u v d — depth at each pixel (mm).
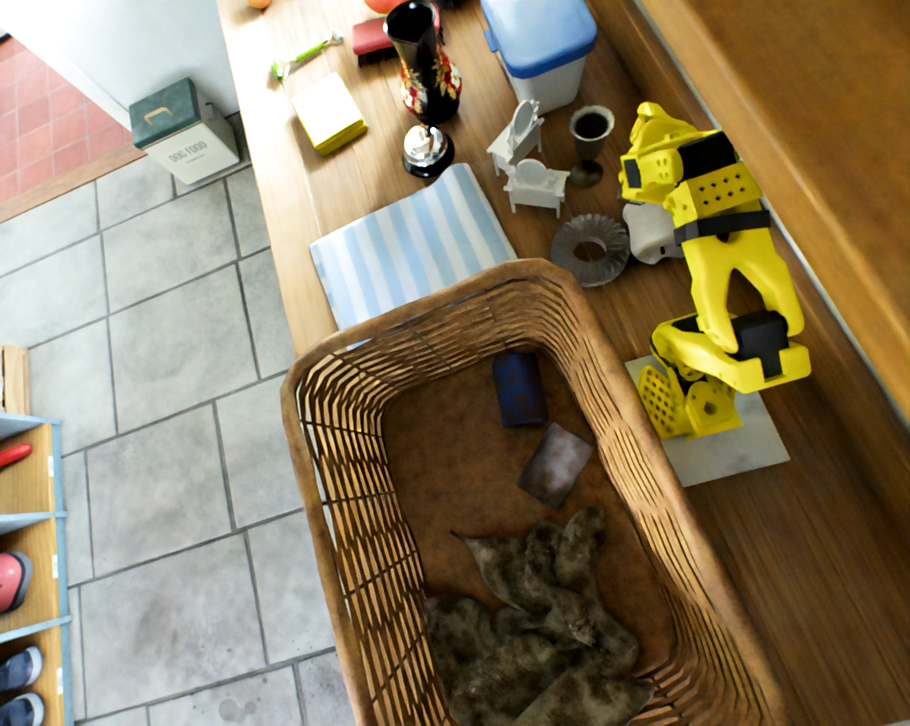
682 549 398
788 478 526
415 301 462
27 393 1963
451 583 569
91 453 1830
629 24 648
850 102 155
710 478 533
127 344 1925
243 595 1554
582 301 424
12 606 1629
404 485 612
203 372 1808
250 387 1750
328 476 646
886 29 158
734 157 328
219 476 1683
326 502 458
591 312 421
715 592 351
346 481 639
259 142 828
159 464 1750
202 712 1489
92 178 2218
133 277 2009
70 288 2074
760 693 341
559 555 520
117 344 1936
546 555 530
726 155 329
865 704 464
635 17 639
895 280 139
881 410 463
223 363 1798
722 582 349
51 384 1961
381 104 789
